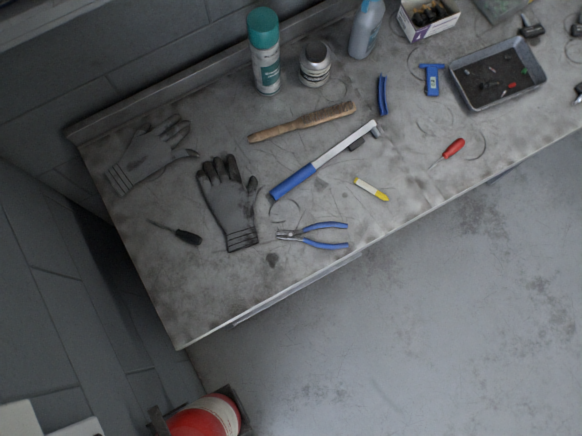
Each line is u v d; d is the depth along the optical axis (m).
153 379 1.327
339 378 1.858
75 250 1.260
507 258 1.951
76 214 1.432
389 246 1.966
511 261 1.948
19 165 1.172
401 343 1.884
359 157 1.140
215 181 1.104
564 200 2.000
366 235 1.100
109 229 1.719
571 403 1.831
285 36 1.176
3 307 0.785
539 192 2.008
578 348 1.874
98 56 0.978
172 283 1.081
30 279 0.928
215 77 1.183
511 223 1.982
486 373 1.857
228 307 1.068
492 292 1.923
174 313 1.066
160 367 1.449
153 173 1.136
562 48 1.195
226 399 1.311
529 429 1.813
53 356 0.859
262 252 1.094
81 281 1.185
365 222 1.106
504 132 1.150
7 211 0.986
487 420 1.821
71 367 0.903
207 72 1.147
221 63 1.143
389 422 1.823
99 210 1.623
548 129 1.150
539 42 1.199
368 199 1.118
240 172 1.134
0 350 0.716
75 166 1.303
